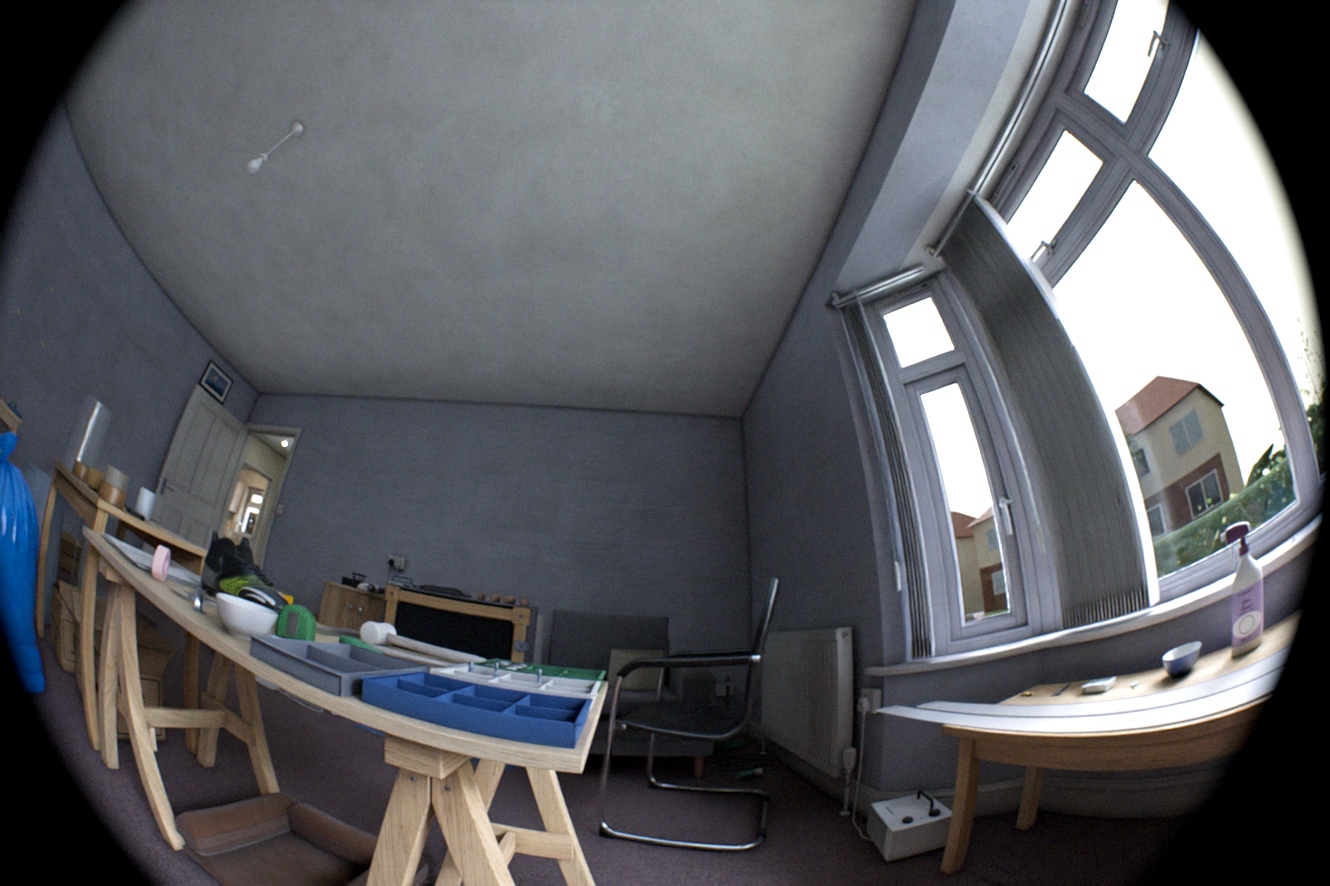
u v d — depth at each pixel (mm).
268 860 223
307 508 2728
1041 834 319
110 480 396
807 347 2057
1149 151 332
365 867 382
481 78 1120
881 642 1146
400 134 1279
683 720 1174
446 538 2756
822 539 1737
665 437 3255
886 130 1138
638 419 3318
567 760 291
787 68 1074
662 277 2090
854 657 1291
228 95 761
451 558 2691
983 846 422
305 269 1885
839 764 1058
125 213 911
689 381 2943
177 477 1985
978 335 1338
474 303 2270
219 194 1226
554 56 1074
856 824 821
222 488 2589
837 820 884
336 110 1087
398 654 652
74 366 782
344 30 770
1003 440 1173
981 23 550
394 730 282
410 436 3121
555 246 1914
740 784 1369
